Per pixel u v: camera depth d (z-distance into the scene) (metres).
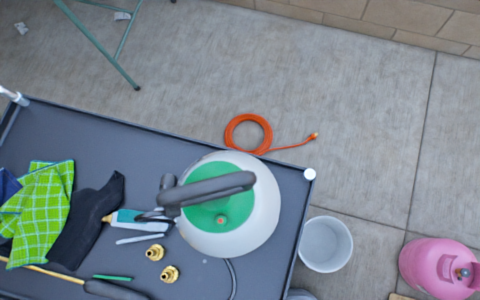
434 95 1.664
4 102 1.698
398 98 1.664
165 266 0.666
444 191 1.540
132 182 0.712
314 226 1.508
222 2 1.836
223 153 0.501
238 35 1.773
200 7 1.823
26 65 1.751
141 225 0.660
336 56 1.730
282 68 1.718
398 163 1.579
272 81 1.700
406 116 1.639
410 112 1.644
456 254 1.160
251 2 1.770
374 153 1.593
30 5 1.845
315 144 1.611
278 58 1.734
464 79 1.684
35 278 0.665
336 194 1.547
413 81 1.686
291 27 1.780
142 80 1.716
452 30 1.570
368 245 1.485
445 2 1.425
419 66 1.707
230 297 0.641
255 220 0.447
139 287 0.657
